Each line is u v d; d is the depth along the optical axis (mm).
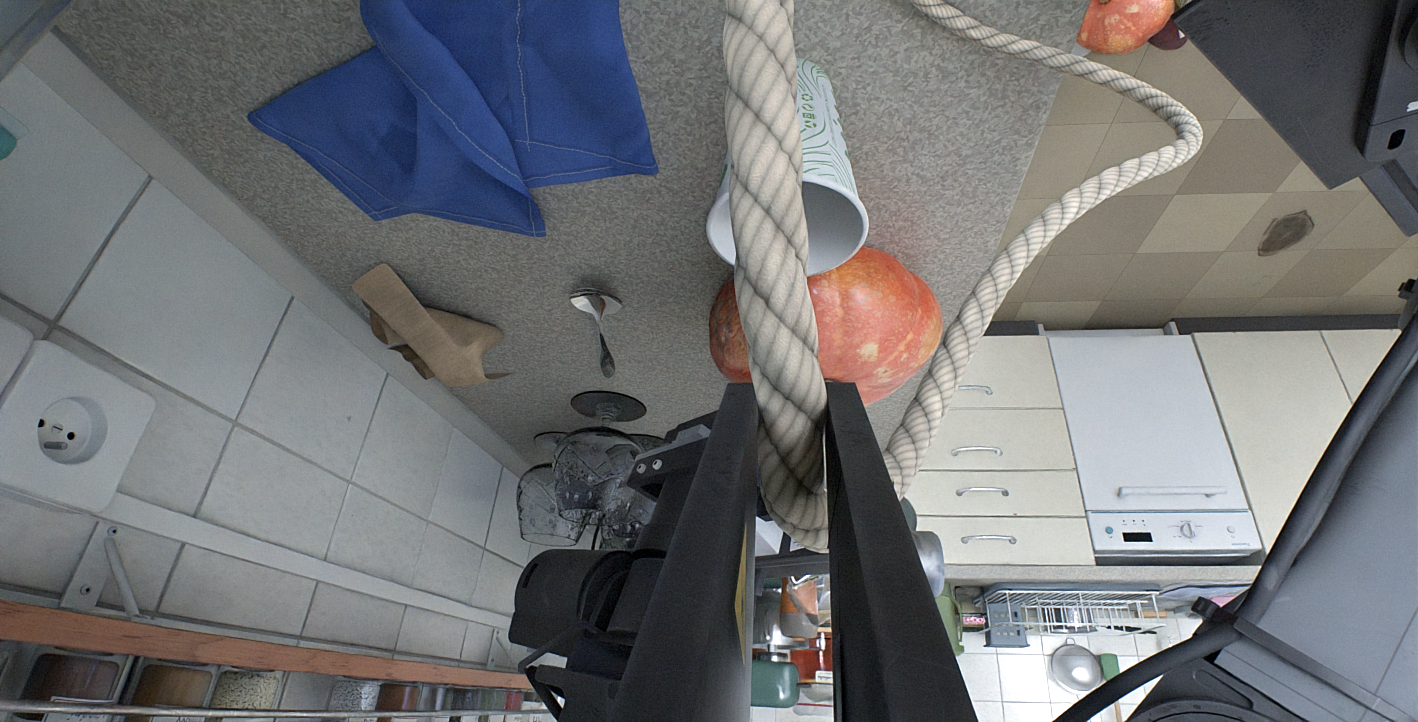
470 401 812
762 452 93
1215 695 186
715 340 505
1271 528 1639
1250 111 1345
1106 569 1637
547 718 1084
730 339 483
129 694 373
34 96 350
